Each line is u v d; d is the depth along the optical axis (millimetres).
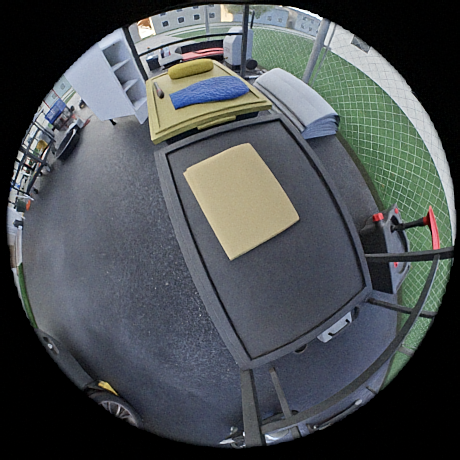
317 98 501
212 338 477
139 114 640
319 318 222
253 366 202
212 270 245
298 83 526
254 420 69
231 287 239
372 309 472
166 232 566
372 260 362
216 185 268
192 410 344
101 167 646
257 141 300
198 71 371
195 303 509
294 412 223
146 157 644
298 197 272
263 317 227
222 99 325
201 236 257
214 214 257
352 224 261
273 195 258
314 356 440
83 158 679
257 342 216
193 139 293
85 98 366
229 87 325
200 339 475
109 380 344
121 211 585
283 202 258
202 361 449
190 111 326
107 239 557
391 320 432
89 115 833
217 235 252
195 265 239
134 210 586
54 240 548
